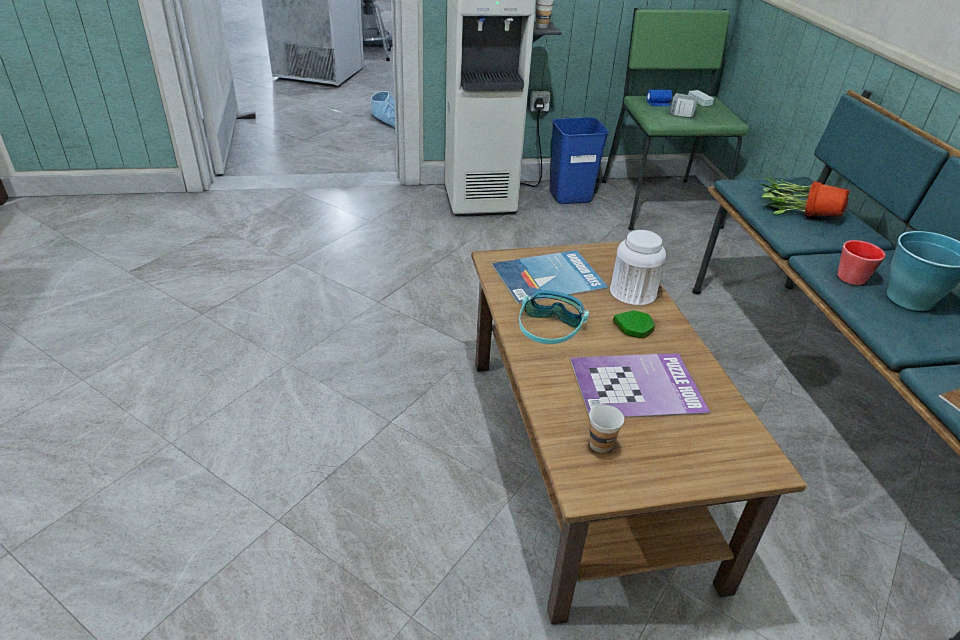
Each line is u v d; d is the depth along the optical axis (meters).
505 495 1.915
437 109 3.245
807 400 2.278
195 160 3.206
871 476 2.024
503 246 3.001
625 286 1.892
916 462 2.075
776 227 2.247
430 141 3.334
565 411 1.562
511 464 2.005
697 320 2.614
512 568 1.732
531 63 3.184
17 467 1.932
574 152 3.169
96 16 2.806
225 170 3.501
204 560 1.719
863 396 2.303
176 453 1.992
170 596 1.640
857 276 1.958
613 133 3.456
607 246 2.164
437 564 1.733
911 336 1.795
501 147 3.011
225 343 2.399
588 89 3.299
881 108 2.265
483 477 1.963
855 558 1.797
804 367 2.413
